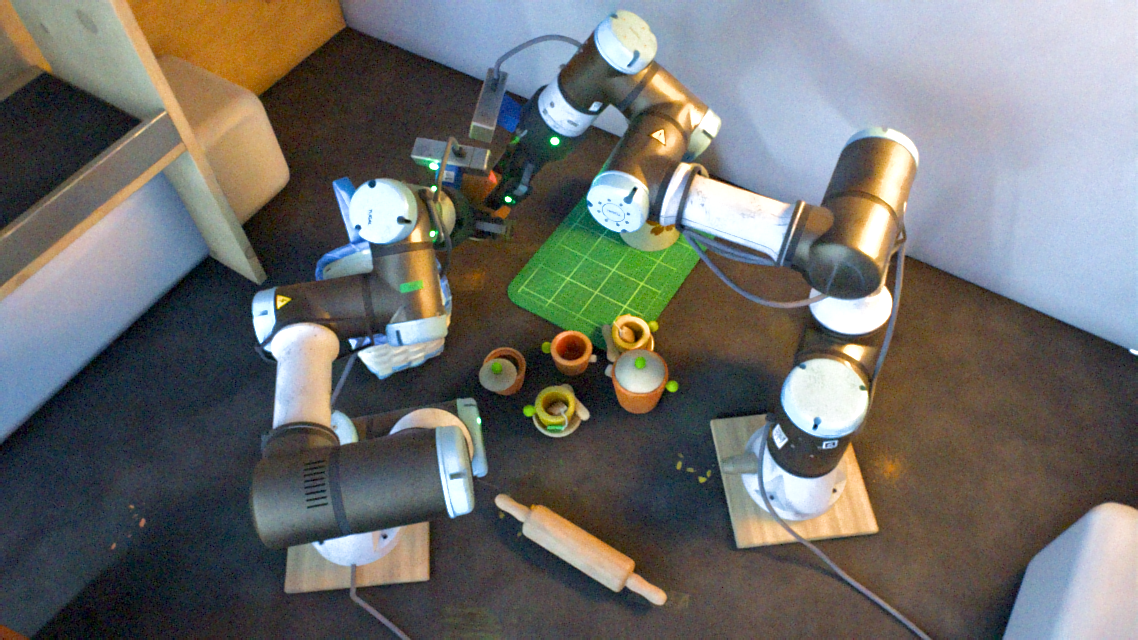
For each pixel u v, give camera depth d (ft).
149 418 3.800
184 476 3.623
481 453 2.958
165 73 4.221
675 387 3.565
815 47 3.629
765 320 3.987
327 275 3.884
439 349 3.858
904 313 3.980
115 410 3.831
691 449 3.610
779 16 3.620
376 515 2.167
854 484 3.448
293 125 4.928
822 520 3.364
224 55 4.750
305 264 4.299
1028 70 3.167
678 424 3.682
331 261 3.856
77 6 3.078
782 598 3.224
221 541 3.444
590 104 2.856
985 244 3.858
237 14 4.702
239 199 4.300
